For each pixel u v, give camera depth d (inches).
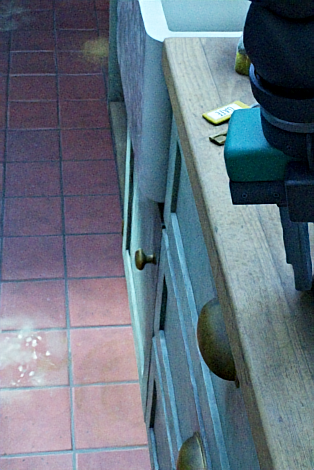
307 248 21.73
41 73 99.67
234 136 19.01
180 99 31.16
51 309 69.30
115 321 68.69
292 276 23.79
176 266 38.45
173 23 54.02
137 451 58.96
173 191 39.05
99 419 60.92
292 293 23.24
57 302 69.98
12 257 73.97
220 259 24.37
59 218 78.66
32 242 75.71
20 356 65.11
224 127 29.71
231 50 34.34
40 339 66.62
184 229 37.48
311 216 18.55
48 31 108.22
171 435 42.38
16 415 60.76
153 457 51.61
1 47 104.13
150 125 39.18
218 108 30.39
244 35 16.48
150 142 39.87
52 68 100.77
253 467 25.42
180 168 38.03
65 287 71.54
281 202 19.58
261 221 25.66
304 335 22.01
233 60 33.67
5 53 102.98
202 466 32.26
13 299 69.94
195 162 28.12
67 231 77.26
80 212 79.55
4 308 69.07
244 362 21.55
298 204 18.34
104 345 66.59
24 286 71.23
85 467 57.70
